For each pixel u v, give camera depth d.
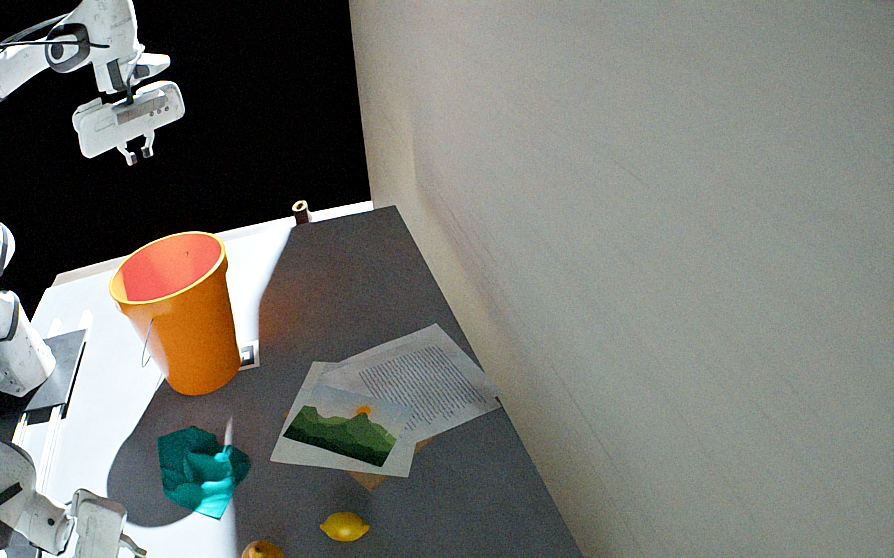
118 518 0.654
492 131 0.973
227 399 1.090
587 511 0.883
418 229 1.917
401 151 1.929
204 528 0.831
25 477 0.582
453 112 1.187
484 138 1.025
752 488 0.443
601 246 0.676
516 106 0.837
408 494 0.893
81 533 0.639
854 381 0.310
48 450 0.930
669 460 0.597
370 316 1.295
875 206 0.268
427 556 0.793
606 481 0.787
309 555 0.796
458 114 1.154
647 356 0.615
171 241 1.113
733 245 0.430
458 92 1.117
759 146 0.369
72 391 1.109
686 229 0.495
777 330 0.392
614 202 0.620
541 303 0.924
